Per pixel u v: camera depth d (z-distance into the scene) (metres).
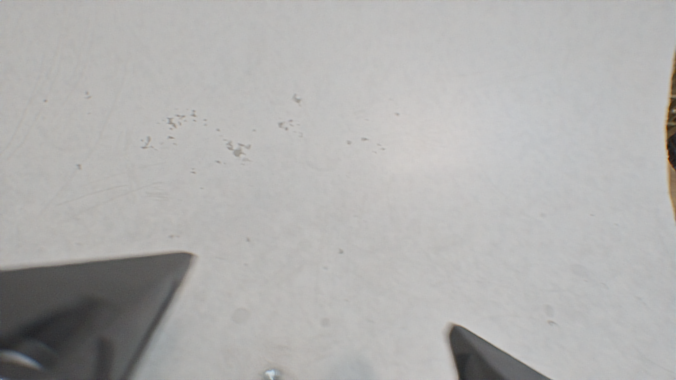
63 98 0.253
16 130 0.248
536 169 0.262
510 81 0.265
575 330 0.219
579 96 0.268
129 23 0.255
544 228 0.249
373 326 0.212
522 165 0.261
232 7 0.255
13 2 0.252
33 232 0.226
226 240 0.232
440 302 0.222
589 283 0.235
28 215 0.231
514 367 0.096
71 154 0.247
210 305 0.212
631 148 0.267
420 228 0.244
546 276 0.235
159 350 0.196
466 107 0.265
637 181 0.264
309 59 0.260
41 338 0.055
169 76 0.258
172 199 0.240
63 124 0.250
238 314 0.210
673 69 0.962
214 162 0.251
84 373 0.053
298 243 0.235
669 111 1.075
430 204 0.250
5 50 0.253
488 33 0.262
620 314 0.226
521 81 0.266
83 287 0.068
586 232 0.250
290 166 0.253
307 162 0.255
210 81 0.259
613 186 0.262
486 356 0.098
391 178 0.255
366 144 0.258
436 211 0.249
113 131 0.251
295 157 0.255
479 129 0.264
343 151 0.257
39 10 0.253
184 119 0.255
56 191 0.238
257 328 0.206
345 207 0.246
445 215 0.248
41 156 0.245
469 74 0.264
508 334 0.215
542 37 0.263
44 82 0.254
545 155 0.263
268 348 0.201
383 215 0.245
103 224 0.232
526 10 0.259
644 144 0.268
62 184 0.239
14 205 0.233
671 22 0.262
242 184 0.247
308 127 0.258
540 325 0.219
